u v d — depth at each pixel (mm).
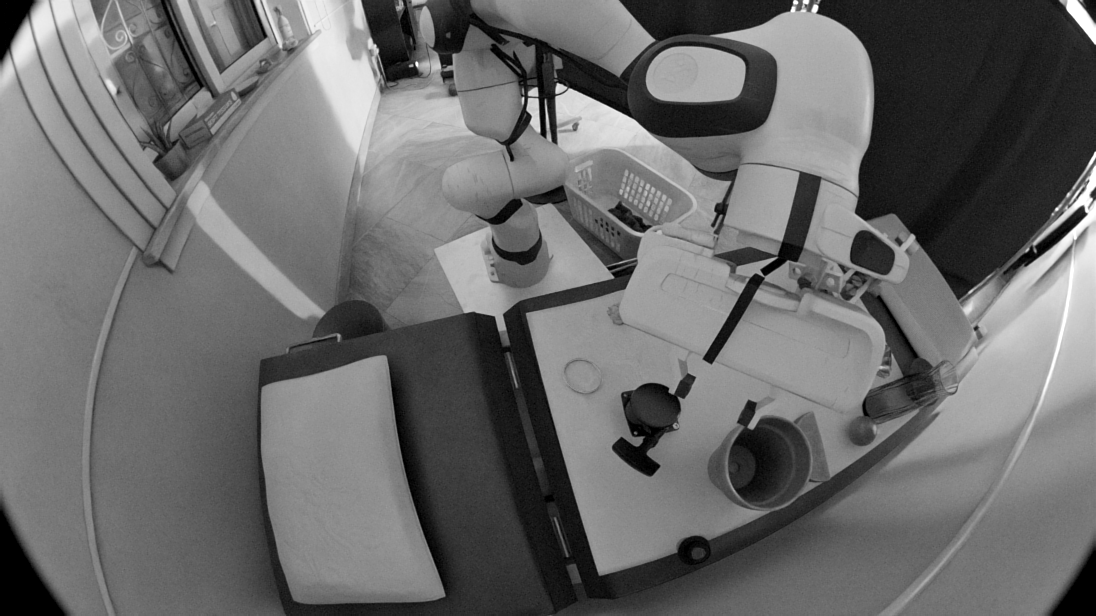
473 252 998
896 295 639
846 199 168
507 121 568
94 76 173
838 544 331
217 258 676
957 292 860
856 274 621
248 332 758
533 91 2533
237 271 758
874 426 453
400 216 1765
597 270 957
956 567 108
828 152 164
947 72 460
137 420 314
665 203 1563
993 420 294
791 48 160
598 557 428
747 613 272
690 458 509
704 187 1863
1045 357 255
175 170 534
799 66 158
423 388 586
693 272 244
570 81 1657
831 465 473
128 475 240
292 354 620
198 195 597
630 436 535
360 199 1862
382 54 2682
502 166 630
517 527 461
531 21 297
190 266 568
